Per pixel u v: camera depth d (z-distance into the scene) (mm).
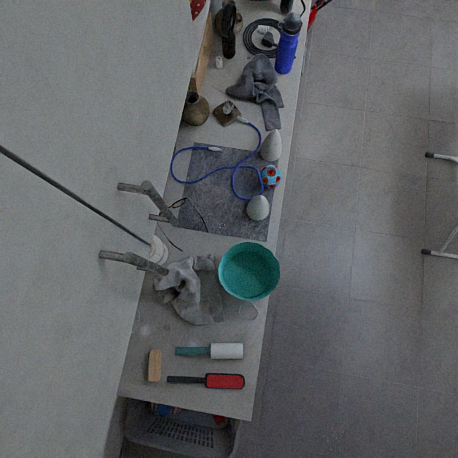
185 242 1067
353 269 1940
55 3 201
